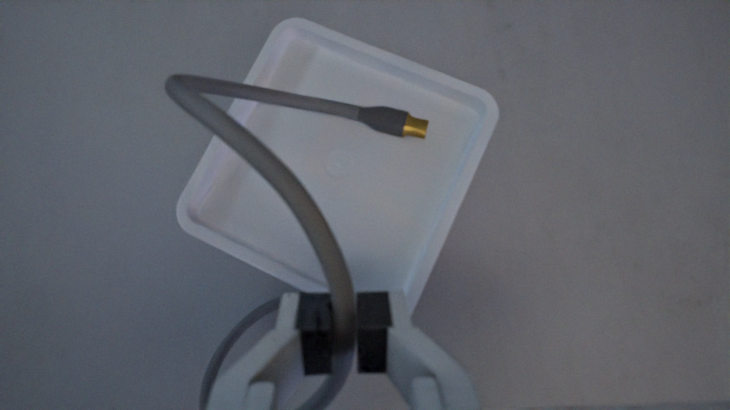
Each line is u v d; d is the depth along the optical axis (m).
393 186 0.191
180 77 0.135
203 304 0.253
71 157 0.277
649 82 0.260
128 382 0.247
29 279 0.263
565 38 0.269
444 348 0.239
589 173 0.252
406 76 0.198
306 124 0.200
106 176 0.273
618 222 0.245
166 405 0.243
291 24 0.202
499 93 0.265
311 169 0.195
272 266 0.181
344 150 0.195
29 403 0.249
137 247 0.262
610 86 0.261
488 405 0.231
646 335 0.233
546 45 0.269
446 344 0.239
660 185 0.248
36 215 0.271
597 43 0.267
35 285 0.262
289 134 0.199
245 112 0.200
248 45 0.284
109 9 0.297
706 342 0.230
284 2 0.288
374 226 0.188
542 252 0.245
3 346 0.256
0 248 0.268
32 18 0.300
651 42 0.265
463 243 0.249
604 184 0.250
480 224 0.251
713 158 0.249
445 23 0.277
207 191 0.197
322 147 0.197
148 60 0.287
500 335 0.238
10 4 0.303
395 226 0.188
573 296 0.239
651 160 0.251
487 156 0.258
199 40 0.287
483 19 0.276
